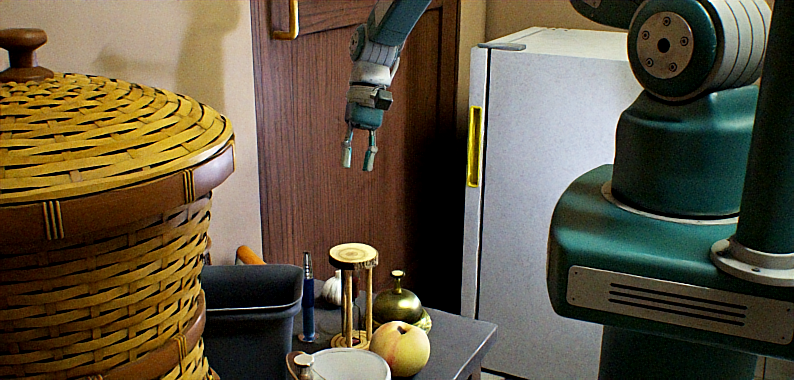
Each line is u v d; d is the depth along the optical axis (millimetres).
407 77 1950
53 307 581
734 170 760
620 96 1647
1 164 534
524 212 1829
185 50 1203
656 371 821
